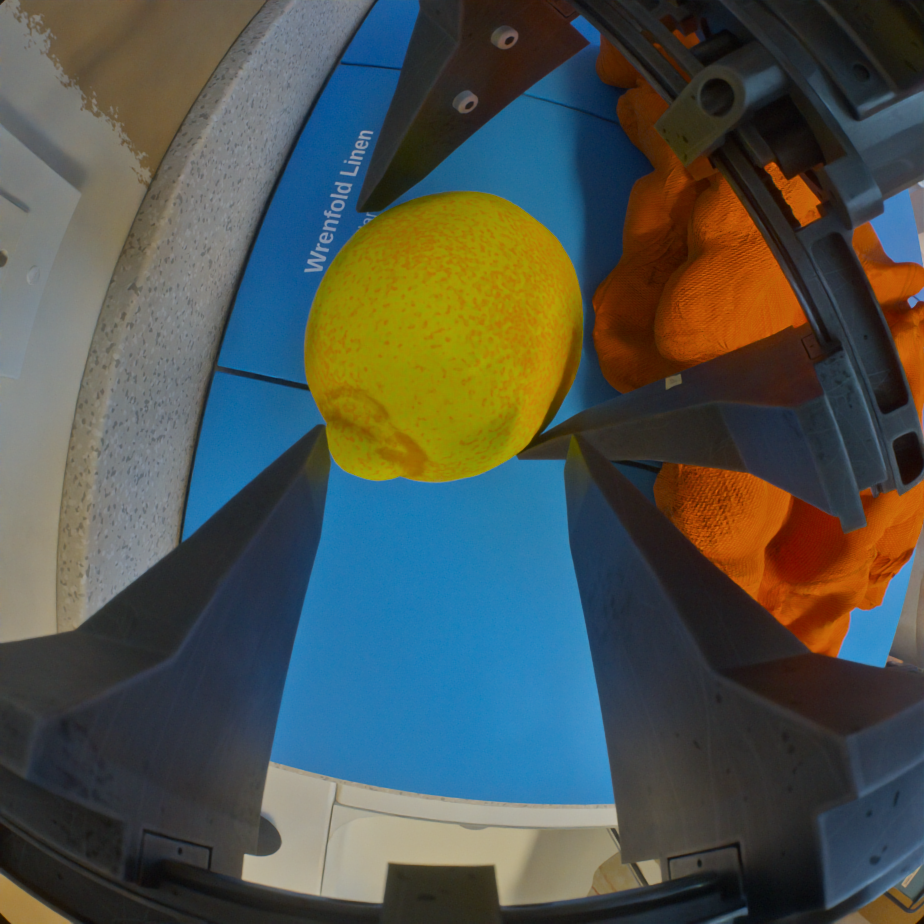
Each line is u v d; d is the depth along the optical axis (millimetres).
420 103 91
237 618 60
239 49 162
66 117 92
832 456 63
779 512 199
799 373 75
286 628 78
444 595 259
